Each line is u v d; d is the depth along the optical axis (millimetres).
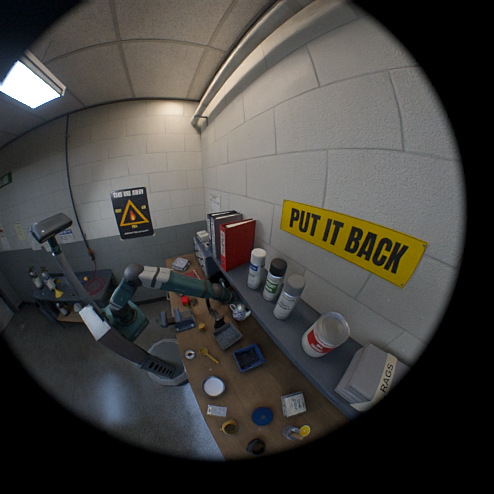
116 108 834
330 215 295
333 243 289
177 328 631
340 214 264
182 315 688
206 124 1103
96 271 1115
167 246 1493
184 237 1560
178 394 410
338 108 188
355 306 188
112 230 1156
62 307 688
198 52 470
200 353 469
